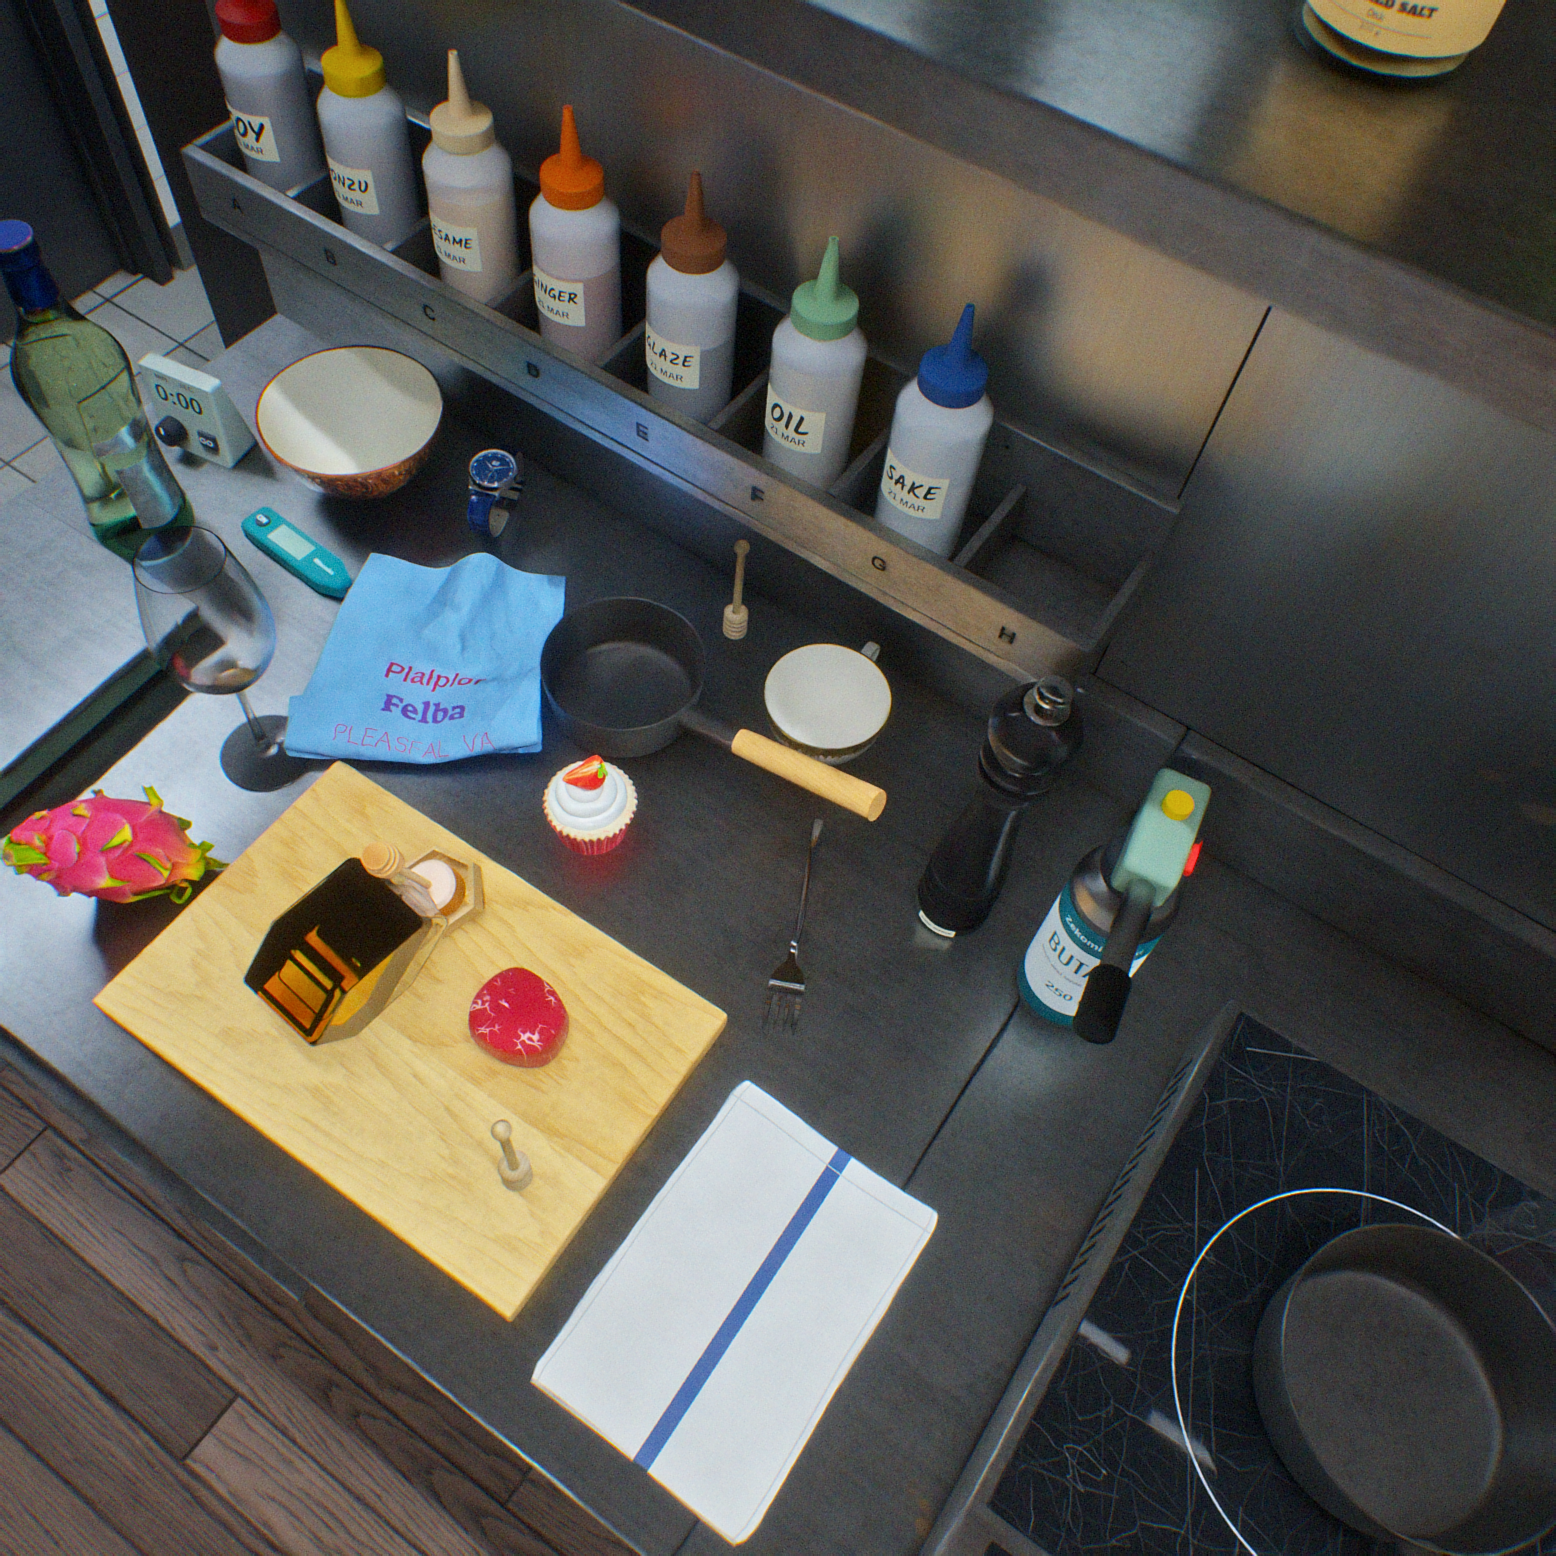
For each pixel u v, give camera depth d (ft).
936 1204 2.891
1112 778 3.420
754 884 3.271
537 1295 2.735
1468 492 2.365
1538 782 2.723
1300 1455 2.259
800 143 2.672
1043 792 2.681
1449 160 1.336
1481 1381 2.472
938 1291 2.796
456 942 3.063
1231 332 2.414
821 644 3.391
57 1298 5.359
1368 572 2.605
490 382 3.797
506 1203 2.764
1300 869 3.244
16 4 7.149
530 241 3.306
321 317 4.082
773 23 1.447
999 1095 3.032
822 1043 3.067
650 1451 2.575
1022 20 1.418
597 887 3.236
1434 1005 3.230
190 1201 4.051
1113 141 1.320
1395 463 2.408
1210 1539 2.312
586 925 3.109
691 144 2.837
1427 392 2.280
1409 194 1.300
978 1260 2.835
